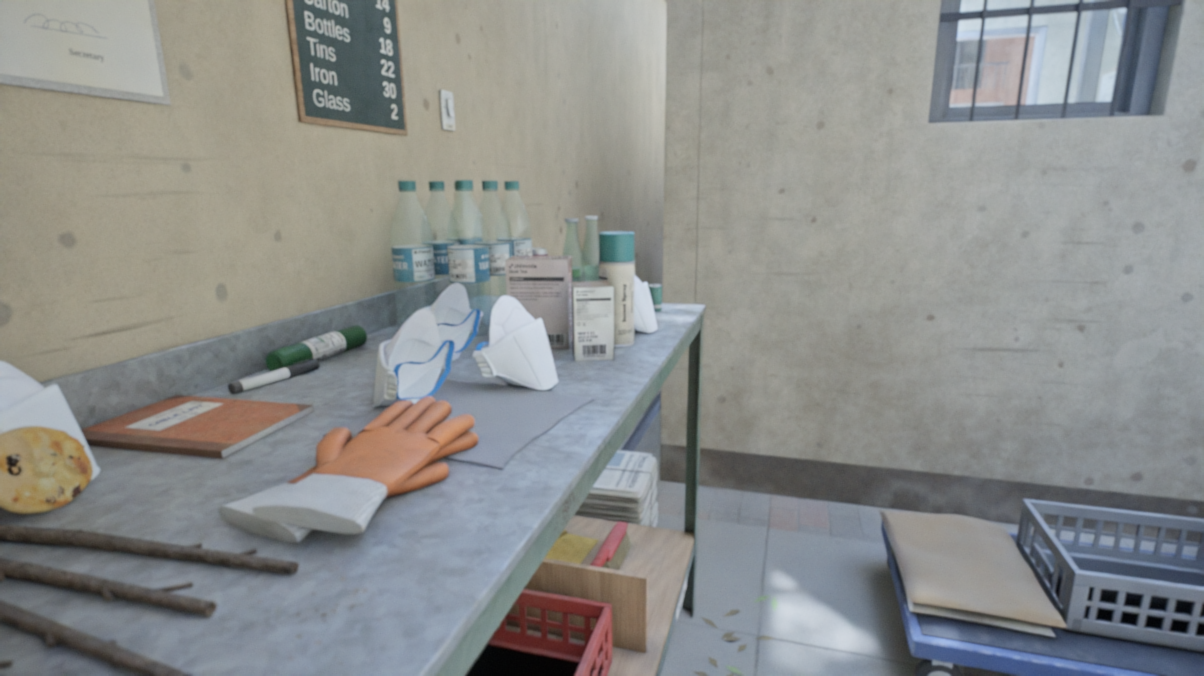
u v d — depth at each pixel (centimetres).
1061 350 198.7
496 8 175.9
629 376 95.6
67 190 75.2
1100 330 194.5
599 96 269.6
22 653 39.2
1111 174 184.8
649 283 386.7
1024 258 195.9
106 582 44.5
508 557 49.0
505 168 187.2
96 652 38.2
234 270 98.4
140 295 84.4
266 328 100.3
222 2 93.6
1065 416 202.7
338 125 117.4
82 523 54.5
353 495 51.9
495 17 175.6
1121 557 161.9
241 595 44.7
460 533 52.5
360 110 122.9
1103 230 188.4
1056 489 208.4
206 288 93.9
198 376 89.2
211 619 42.2
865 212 205.6
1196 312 186.5
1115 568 158.9
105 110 78.8
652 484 194.4
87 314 78.2
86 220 77.4
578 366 101.2
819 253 212.5
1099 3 177.7
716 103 210.9
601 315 102.9
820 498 231.7
